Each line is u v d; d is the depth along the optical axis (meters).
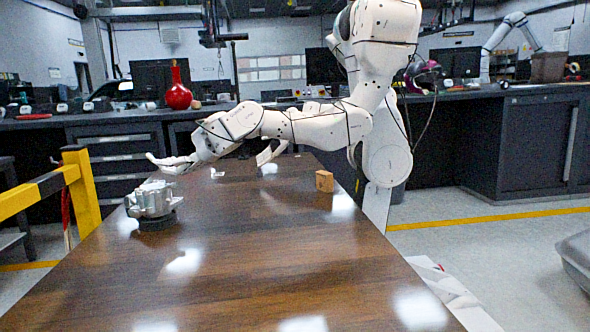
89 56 10.161
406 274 0.745
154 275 0.802
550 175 3.076
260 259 0.844
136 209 1.052
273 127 0.934
